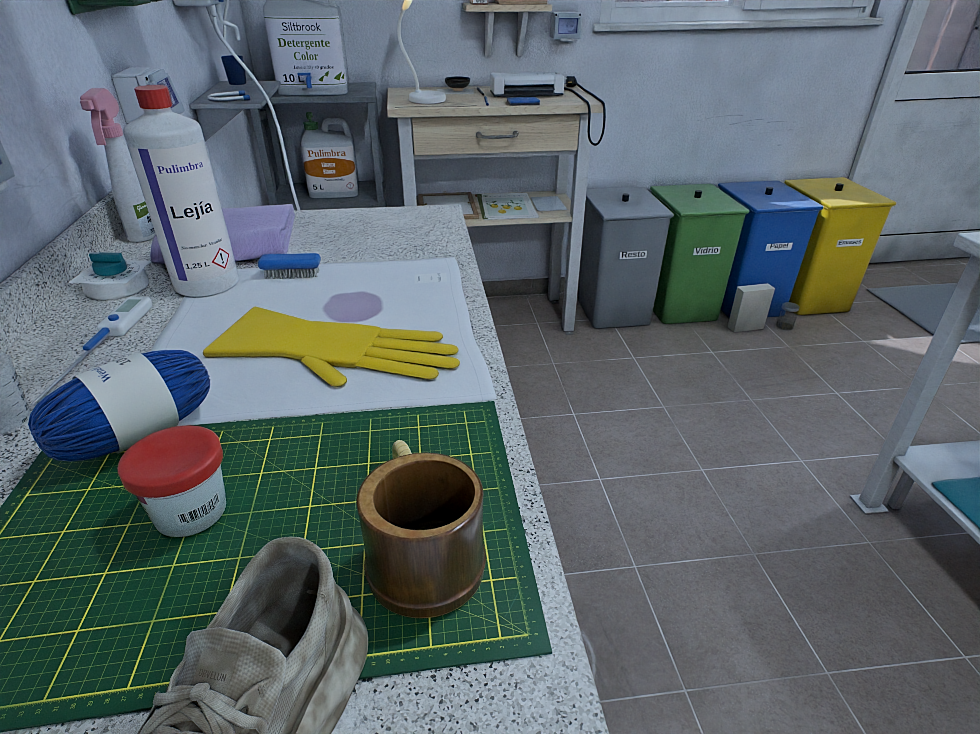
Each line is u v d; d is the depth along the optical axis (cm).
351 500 56.3
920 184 301.7
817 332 262.7
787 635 145.5
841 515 176.7
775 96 257.7
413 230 113.0
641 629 146.2
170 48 145.9
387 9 222.0
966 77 275.3
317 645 36.6
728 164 270.6
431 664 43.3
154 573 49.7
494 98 218.3
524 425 209.3
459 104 209.1
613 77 244.7
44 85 93.7
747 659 140.4
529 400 221.2
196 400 63.6
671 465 193.3
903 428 162.8
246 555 51.1
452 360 74.6
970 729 129.1
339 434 64.0
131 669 43.1
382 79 233.7
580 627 146.5
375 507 46.2
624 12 236.1
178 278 88.4
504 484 58.1
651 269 251.7
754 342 255.6
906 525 174.0
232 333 79.4
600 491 183.6
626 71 244.2
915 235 315.4
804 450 199.7
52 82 95.9
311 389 71.1
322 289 92.6
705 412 216.0
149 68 122.7
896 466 170.0
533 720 40.6
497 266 281.6
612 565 161.3
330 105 236.1
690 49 243.2
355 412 67.1
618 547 166.2
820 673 138.1
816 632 146.2
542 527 54.1
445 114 205.6
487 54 232.1
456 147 214.7
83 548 51.8
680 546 166.8
